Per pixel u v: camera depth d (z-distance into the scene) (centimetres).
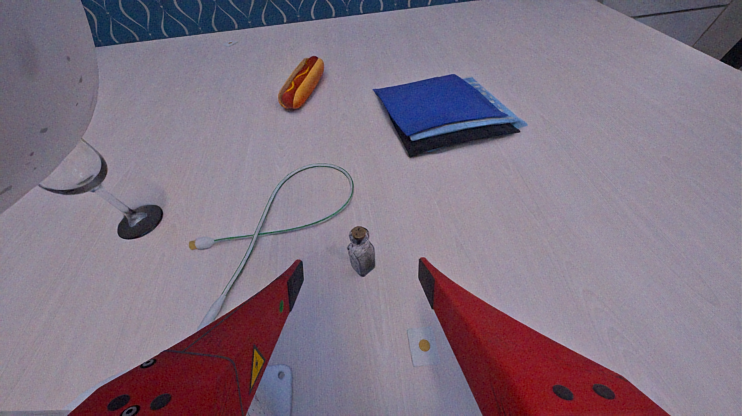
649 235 26.3
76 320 25.0
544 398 6.8
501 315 10.6
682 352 20.4
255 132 40.7
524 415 6.7
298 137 39.3
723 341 20.6
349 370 21.1
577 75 44.4
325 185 33.2
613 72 44.2
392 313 23.5
